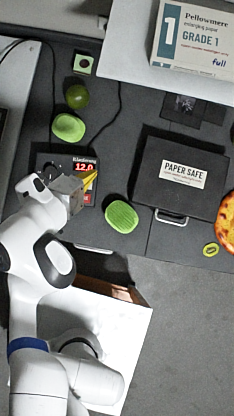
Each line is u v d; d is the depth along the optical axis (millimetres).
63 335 1529
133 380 2266
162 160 1405
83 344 1398
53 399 845
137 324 1563
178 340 2284
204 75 1007
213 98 1018
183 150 1409
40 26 1404
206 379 2280
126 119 1473
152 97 1479
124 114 1473
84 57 1442
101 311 1560
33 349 923
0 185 1423
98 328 1557
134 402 2261
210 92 1018
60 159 1393
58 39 1447
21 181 1032
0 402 2234
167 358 2278
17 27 1412
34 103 1464
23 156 1455
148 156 1404
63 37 1424
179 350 2282
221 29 985
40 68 1470
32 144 1458
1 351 2247
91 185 1386
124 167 1466
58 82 1470
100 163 1463
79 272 2280
